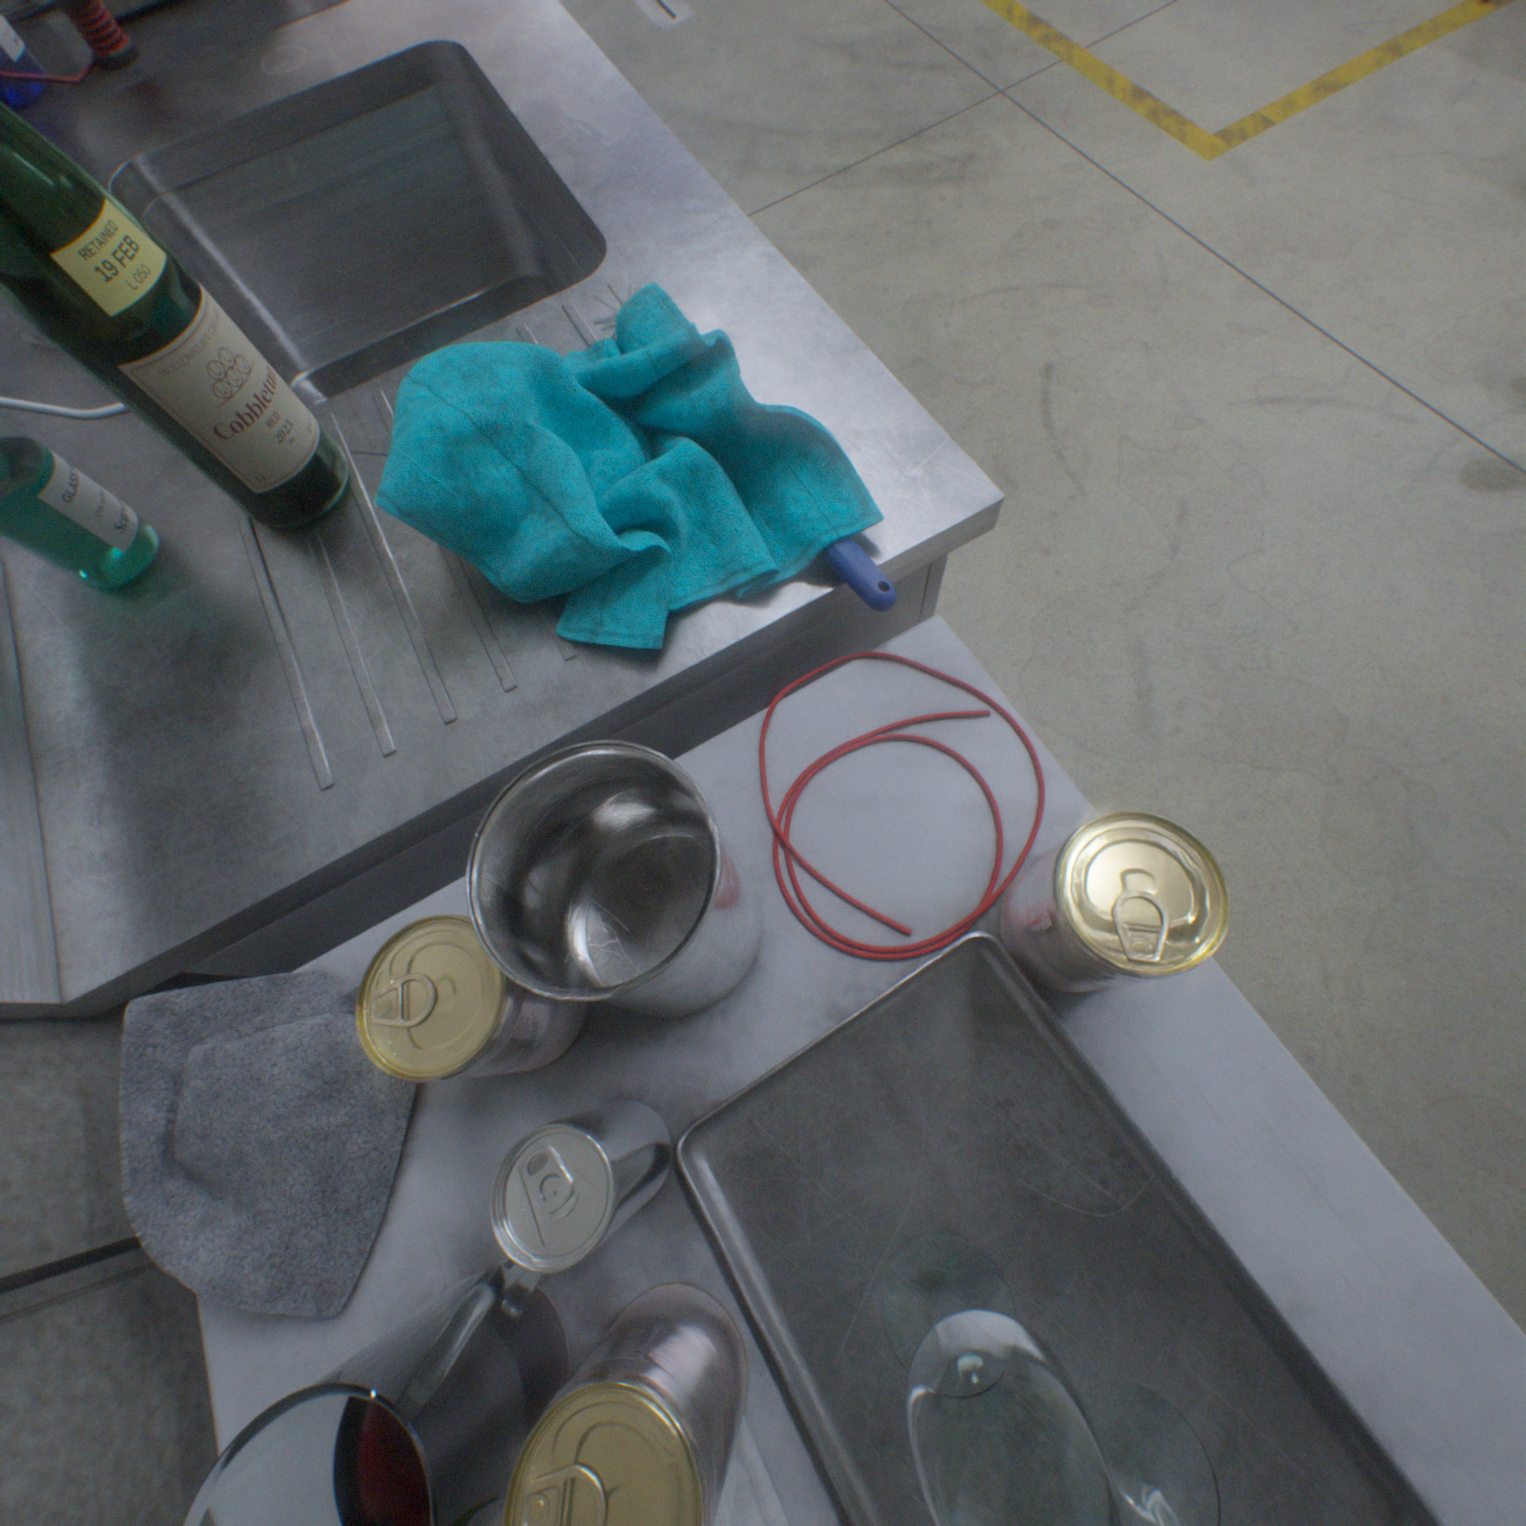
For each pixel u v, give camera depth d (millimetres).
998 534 1543
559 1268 266
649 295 488
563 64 733
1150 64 2094
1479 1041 1109
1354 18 2068
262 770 456
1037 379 1698
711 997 377
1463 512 1454
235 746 465
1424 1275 330
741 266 594
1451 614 1375
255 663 489
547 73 730
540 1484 246
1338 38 2044
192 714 477
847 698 466
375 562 512
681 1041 397
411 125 818
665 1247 360
